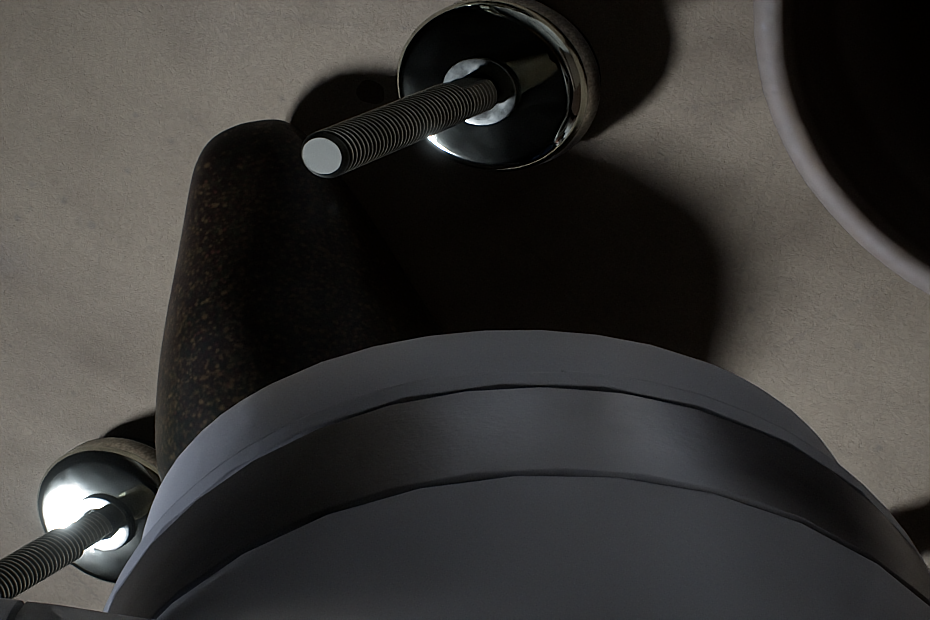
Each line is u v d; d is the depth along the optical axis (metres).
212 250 0.467
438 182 0.488
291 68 0.493
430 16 0.459
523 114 0.455
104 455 0.533
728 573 0.158
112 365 0.542
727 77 0.452
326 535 0.169
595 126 0.468
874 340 0.459
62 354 0.547
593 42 0.461
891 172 0.358
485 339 0.238
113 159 0.521
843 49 0.357
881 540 0.185
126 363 0.540
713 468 0.178
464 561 0.158
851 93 0.358
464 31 0.454
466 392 0.190
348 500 0.174
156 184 0.518
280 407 0.232
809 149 0.346
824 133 0.348
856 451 0.469
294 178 0.472
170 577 0.181
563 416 0.184
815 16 0.349
